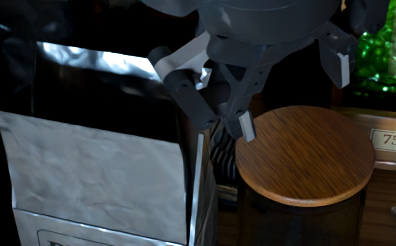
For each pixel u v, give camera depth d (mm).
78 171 545
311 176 608
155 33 884
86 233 582
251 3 386
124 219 564
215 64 488
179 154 509
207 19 422
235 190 748
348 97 851
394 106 793
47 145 539
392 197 765
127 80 565
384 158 781
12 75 667
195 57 444
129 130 592
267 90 845
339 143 632
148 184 538
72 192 562
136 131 591
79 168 543
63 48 569
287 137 638
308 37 470
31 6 618
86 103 586
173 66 444
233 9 394
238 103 486
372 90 790
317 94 871
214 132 798
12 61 658
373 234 733
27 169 560
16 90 677
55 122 514
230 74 477
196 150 561
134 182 540
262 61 449
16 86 674
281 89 839
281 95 842
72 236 588
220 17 407
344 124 648
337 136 638
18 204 586
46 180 562
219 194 753
